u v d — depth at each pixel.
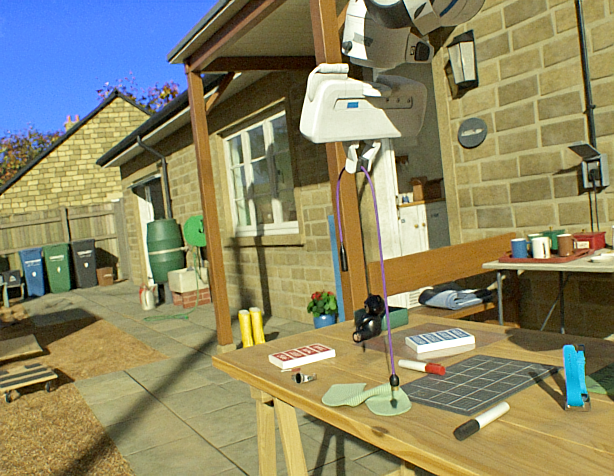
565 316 3.419
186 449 3.254
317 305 5.424
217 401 4.036
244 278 7.605
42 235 14.540
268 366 1.538
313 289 6.046
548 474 0.774
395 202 5.095
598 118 3.085
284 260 6.544
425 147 6.139
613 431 0.865
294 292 6.429
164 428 3.639
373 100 0.814
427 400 1.112
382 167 5.109
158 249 9.223
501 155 3.703
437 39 4.056
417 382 1.225
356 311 1.845
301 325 6.204
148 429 3.660
